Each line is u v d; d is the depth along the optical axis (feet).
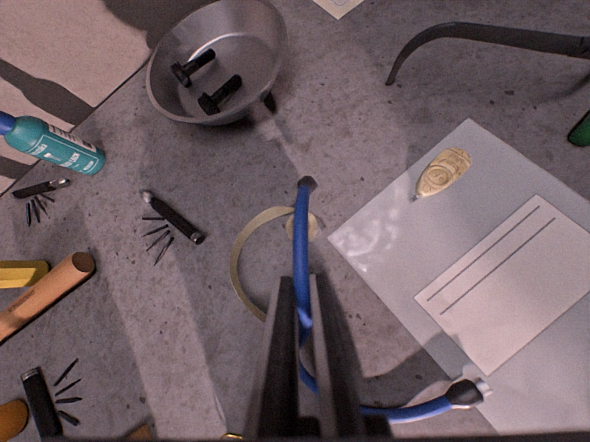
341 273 0.516
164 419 0.530
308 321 0.295
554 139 0.479
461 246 0.473
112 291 0.648
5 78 0.668
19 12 0.593
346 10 0.690
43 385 0.622
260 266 0.564
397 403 0.436
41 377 0.636
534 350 0.406
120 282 0.649
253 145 0.653
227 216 0.618
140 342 0.590
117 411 0.561
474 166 0.503
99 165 0.761
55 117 0.823
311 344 0.496
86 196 0.762
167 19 0.816
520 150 0.490
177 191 0.677
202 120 0.549
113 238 0.692
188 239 0.630
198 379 0.534
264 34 0.651
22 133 0.571
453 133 0.531
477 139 0.515
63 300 0.682
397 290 0.481
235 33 0.699
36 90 0.734
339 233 0.538
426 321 0.456
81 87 0.806
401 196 0.525
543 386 0.392
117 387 0.576
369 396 0.449
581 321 0.400
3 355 0.687
